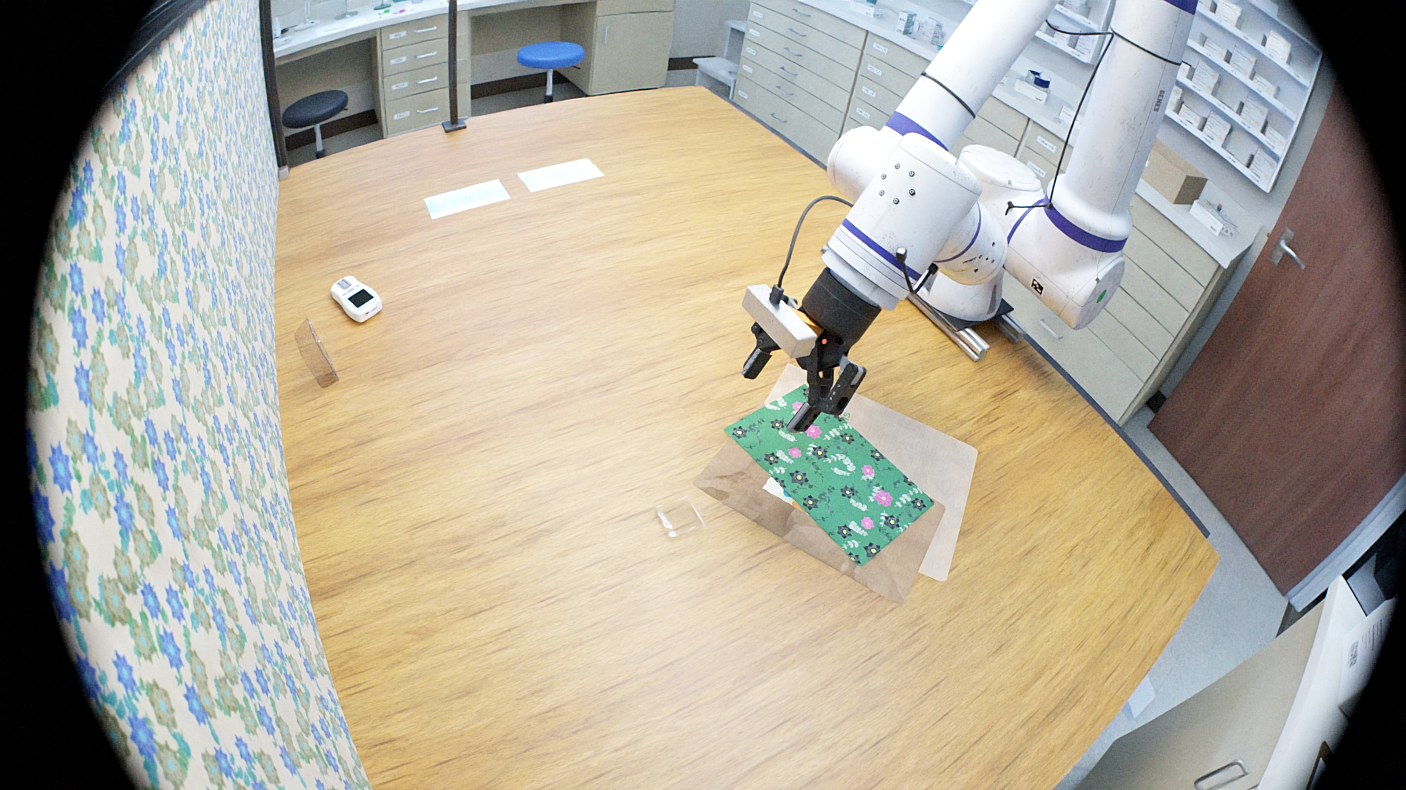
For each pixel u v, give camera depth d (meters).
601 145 1.472
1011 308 1.202
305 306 0.963
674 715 0.640
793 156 1.575
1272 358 1.607
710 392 0.967
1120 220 0.813
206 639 0.294
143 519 0.257
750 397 0.973
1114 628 0.774
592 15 2.878
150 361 0.324
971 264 0.685
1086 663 0.732
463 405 0.878
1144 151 0.714
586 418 0.898
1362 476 1.302
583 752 0.594
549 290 1.072
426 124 2.751
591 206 1.271
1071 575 0.831
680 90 1.806
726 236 1.260
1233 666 1.486
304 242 1.085
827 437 0.938
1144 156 0.722
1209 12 1.318
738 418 0.941
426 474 0.790
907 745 0.643
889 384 1.041
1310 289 1.385
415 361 0.918
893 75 2.332
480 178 1.306
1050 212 0.874
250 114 0.866
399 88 2.516
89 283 0.222
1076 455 1.002
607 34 2.961
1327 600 0.645
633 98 1.715
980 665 0.722
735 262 1.203
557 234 1.188
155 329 0.343
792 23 2.668
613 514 0.801
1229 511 1.909
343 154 1.348
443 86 2.657
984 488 0.921
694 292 1.122
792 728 0.647
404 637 0.637
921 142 0.571
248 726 0.298
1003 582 0.811
